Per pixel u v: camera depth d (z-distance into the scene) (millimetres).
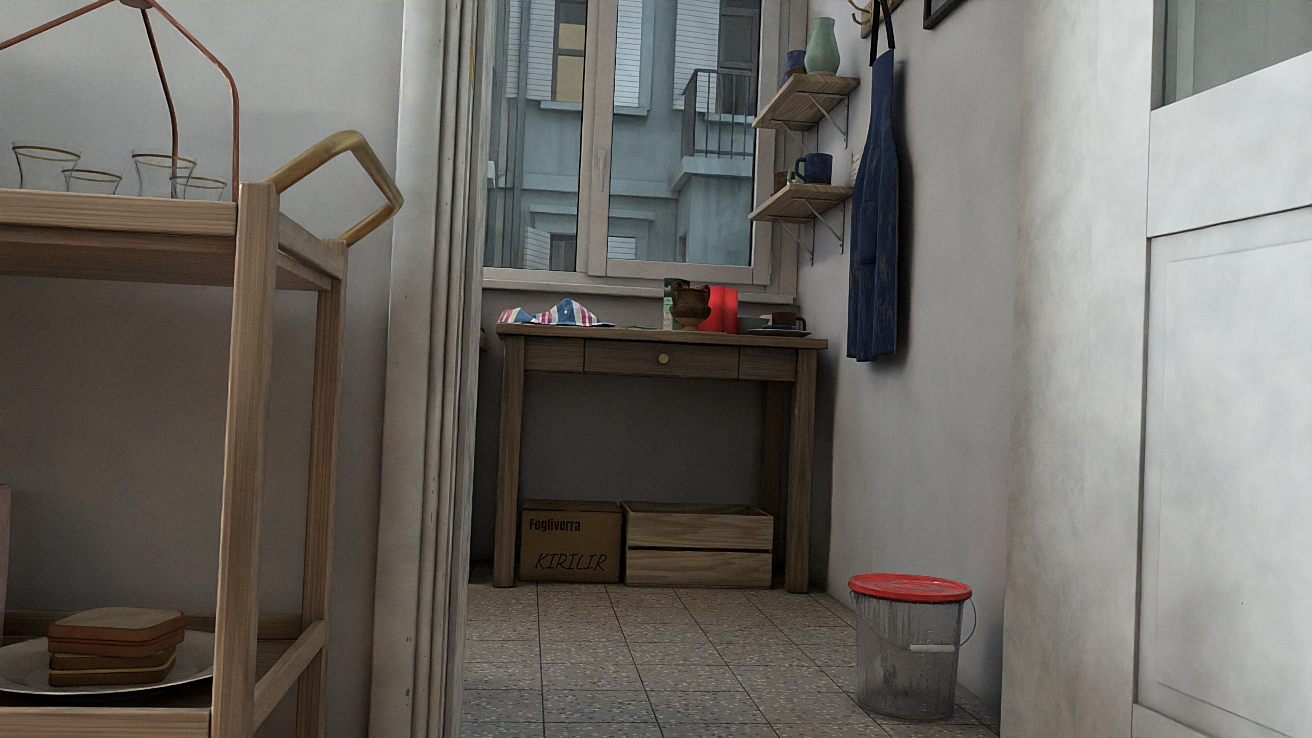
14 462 1316
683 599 3015
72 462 1324
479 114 1436
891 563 2672
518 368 3093
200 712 918
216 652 920
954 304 2349
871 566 2822
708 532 3205
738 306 3669
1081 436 1555
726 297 3310
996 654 2066
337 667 1357
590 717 1894
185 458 1340
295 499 1355
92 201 915
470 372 1456
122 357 1333
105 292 1333
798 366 3194
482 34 1439
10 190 908
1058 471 1617
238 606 922
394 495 1349
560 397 3589
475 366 1586
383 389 1371
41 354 1322
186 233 926
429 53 1366
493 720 1854
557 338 3130
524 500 3389
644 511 3515
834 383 3239
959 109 2370
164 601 1333
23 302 1321
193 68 1351
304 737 1283
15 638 1254
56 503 1320
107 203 917
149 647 1063
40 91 1329
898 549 2627
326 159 951
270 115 1361
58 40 1333
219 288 1349
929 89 2559
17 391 1318
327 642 1304
